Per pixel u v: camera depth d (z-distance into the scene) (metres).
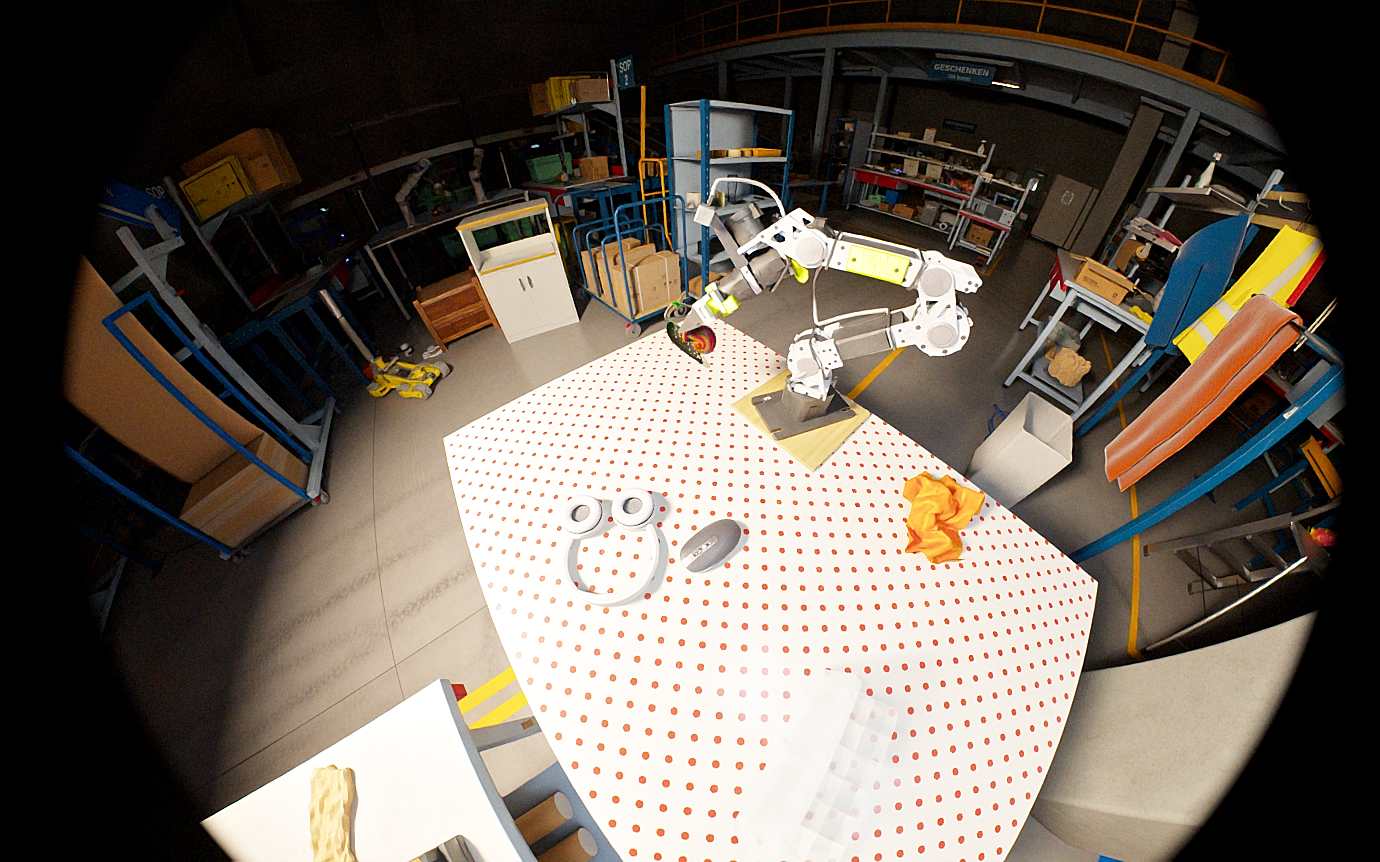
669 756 0.292
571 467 0.593
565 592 0.433
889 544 0.475
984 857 0.159
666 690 0.347
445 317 2.148
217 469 0.851
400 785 0.248
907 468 0.578
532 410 0.702
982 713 0.285
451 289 2.081
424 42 4.019
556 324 2.428
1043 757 0.222
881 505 0.526
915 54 4.326
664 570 0.461
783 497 0.545
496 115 6.239
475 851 0.211
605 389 0.748
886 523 0.501
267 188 1.203
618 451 0.620
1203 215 3.929
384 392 1.895
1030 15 4.713
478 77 5.332
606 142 3.771
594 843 0.460
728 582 0.447
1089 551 0.829
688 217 2.234
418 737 0.304
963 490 0.477
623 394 0.734
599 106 2.512
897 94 10.037
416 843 0.196
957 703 0.302
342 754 0.250
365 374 2.033
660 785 0.268
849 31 4.001
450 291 2.065
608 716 0.322
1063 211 5.563
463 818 0.239
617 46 6.760
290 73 2.546
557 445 0.630
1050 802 0.368
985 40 2.712
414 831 0.208
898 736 0.288
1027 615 0.363
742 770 0.280
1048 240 6.254
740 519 0.519
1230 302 0.420
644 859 0.207
